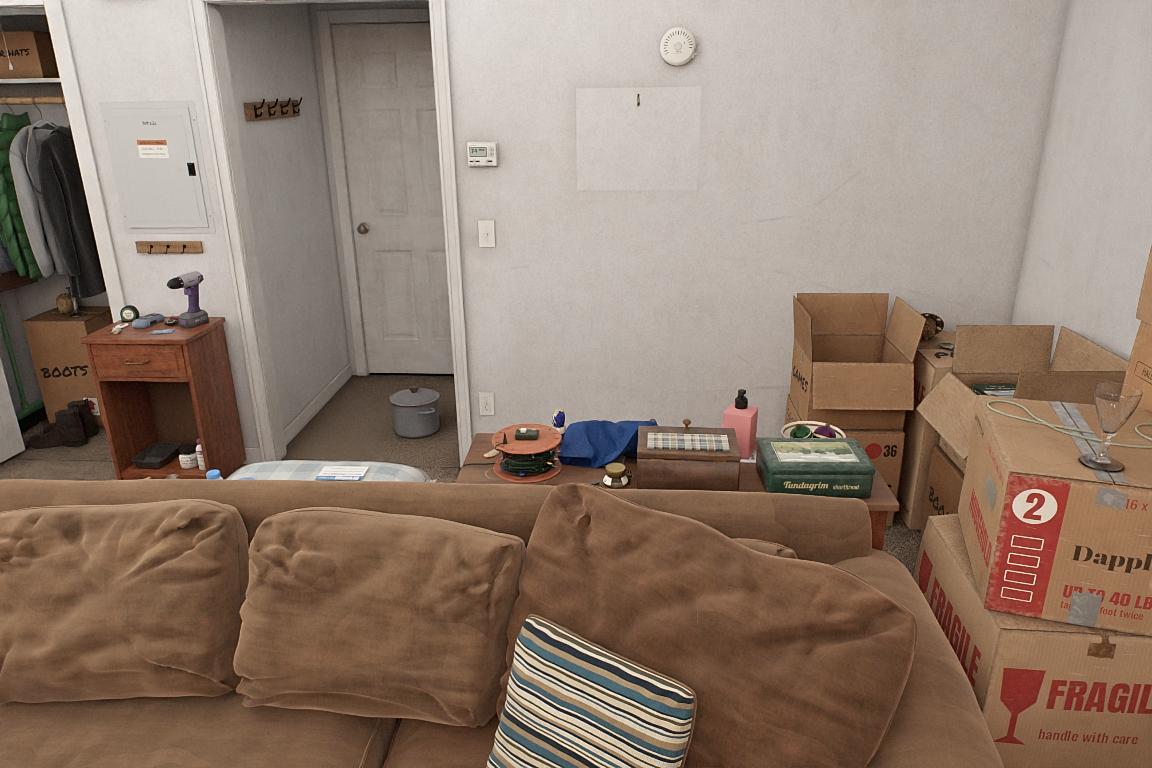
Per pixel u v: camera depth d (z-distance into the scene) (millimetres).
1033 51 3042
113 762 1585
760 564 1517
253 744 1621
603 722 1351
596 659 1399
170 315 3659
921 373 3116
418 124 4519
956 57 3068
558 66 3177
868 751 1346
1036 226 3203
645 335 3536
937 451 3025
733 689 1412
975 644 1654
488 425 3739
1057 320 3041
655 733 1315
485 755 1622
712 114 3199
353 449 4029
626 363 3587
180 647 1633
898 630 1399
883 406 3041
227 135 3365
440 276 4813
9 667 1662
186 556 1681
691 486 1965
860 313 3356
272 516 1727
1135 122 2586
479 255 3463
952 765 1321
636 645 1492
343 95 4489
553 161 3305
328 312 4668
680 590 1530
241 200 3493
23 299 4474
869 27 3053
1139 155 2565
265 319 3738
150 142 3384
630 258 3422
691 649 1465
